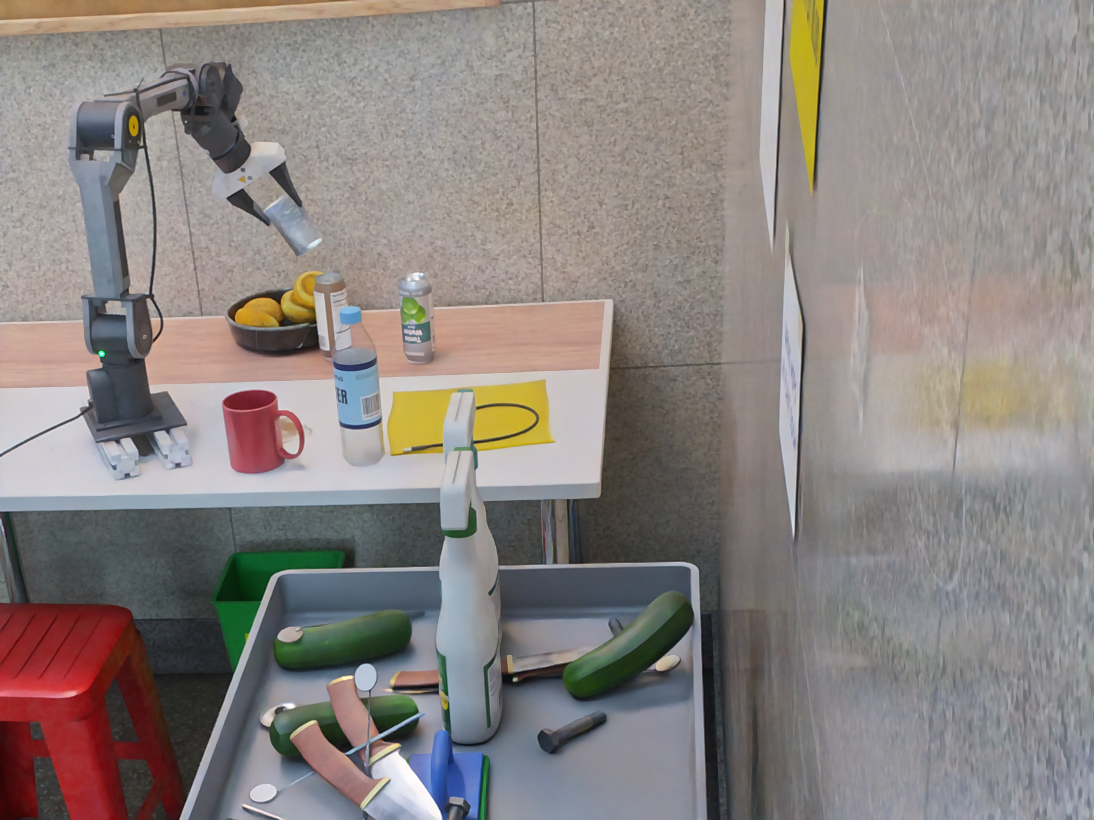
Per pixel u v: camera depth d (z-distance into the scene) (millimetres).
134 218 3243
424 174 3138
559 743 1804
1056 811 435
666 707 1843
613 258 3169
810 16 1210
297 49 3063
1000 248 511
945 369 607
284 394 2958
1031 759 464
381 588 2043
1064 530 425
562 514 2674
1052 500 438
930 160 651
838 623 981
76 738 2811
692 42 2981
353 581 2043
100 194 2640
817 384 1125
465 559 1750
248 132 3141
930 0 662
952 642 589
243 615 3313
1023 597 473
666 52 2993
